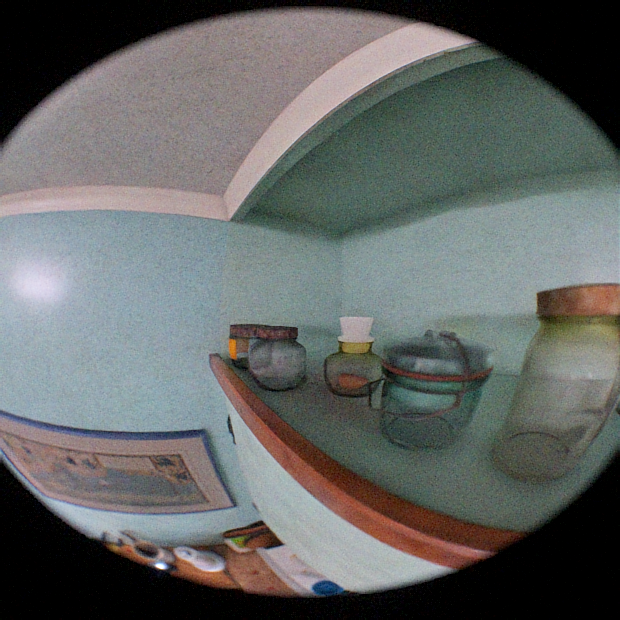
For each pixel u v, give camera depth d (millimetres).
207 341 354
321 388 241
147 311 293
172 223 315
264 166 212
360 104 92
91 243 222
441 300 324
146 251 290
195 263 345
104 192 205
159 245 304
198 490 251
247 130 162
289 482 118
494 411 119
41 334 152
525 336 190
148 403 270
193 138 158
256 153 205
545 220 146
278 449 102
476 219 255
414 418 89
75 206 179
